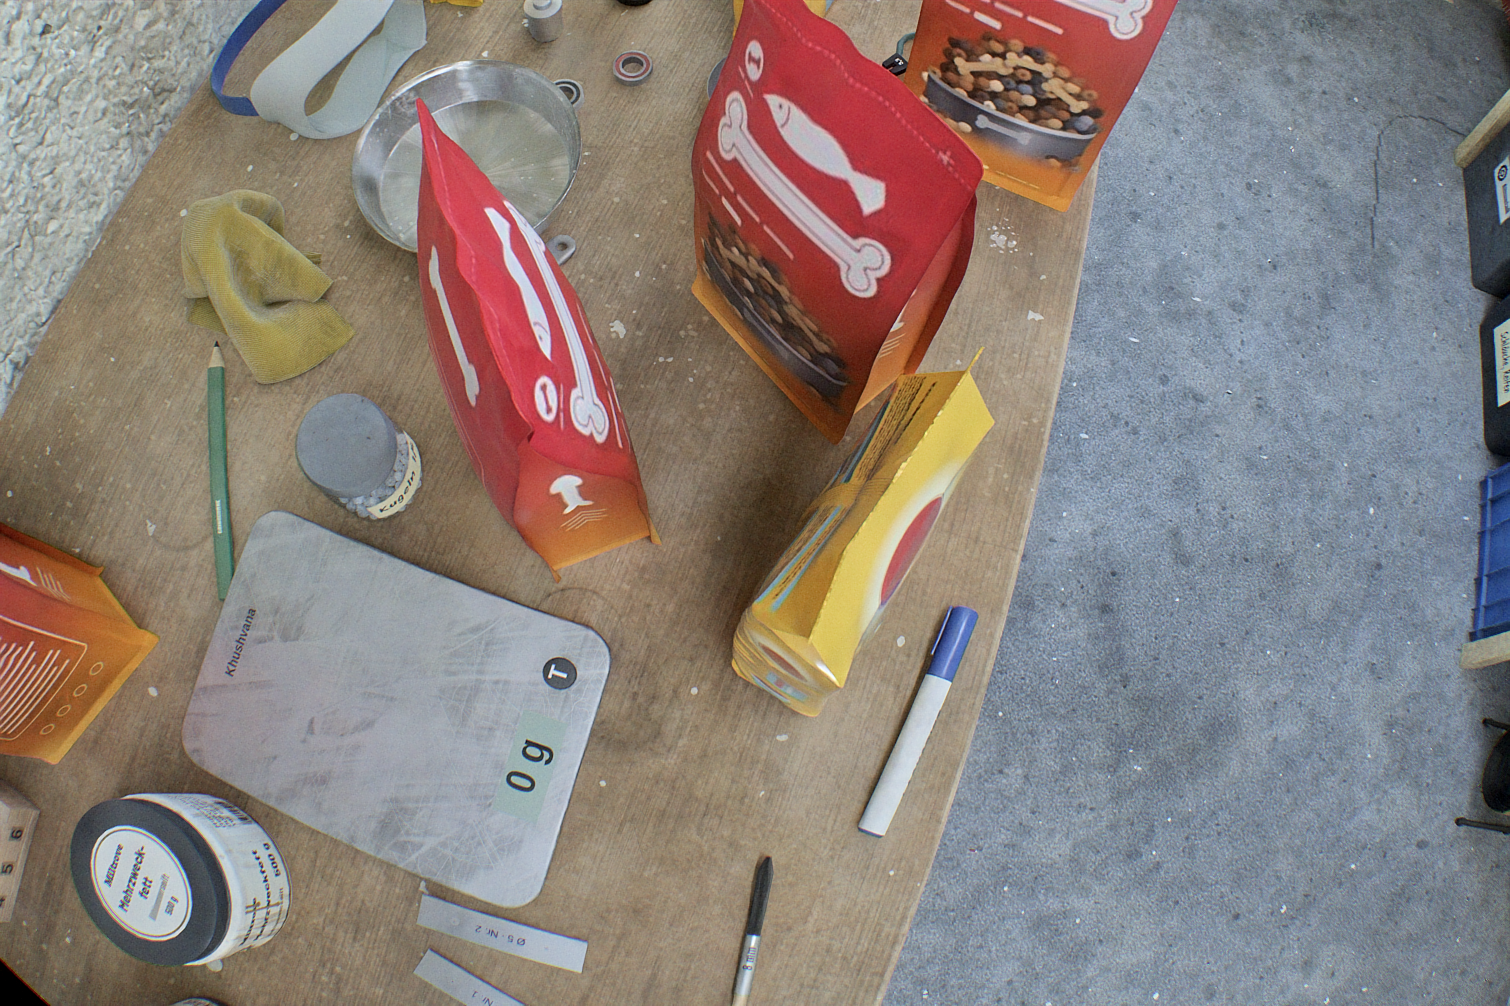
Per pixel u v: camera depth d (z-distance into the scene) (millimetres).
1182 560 1379
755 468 532
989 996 992
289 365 524
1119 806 1162
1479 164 1785
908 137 359
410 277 578
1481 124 1779
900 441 372
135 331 536
